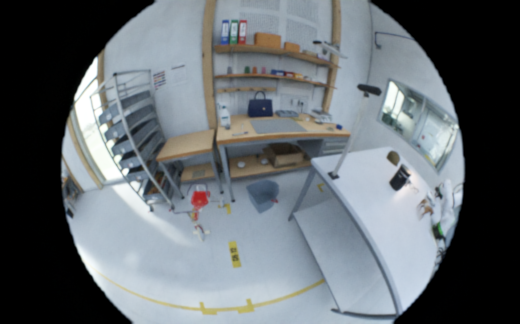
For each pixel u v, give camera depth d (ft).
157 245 3.049
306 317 1.660
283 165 5.718
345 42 3.043
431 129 4.413
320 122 4.638
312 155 4.919
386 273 0.712
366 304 1.336
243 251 3.544
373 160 2.759
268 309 2.018
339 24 2.071
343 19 1.840
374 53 3.045
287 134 3.485
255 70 3.557
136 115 2.254
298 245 3.743
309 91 5.082
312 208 4.099
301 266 3.148
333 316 1.449
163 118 4.027
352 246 2.871
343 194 1.828
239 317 1.730
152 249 2.849
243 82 4.231
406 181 1.535
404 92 5.606
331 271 2.379
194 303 1.827
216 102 4.471
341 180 2.084
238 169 5.526
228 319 1.616
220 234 3.934
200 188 5.454
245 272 2.990
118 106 1.324
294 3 1.537
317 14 1.939
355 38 2.698
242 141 3.255
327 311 1.685
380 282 1.835
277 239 3.931
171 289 1.956
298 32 2.832
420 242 0.698
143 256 2.468
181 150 3.592
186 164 6.015
